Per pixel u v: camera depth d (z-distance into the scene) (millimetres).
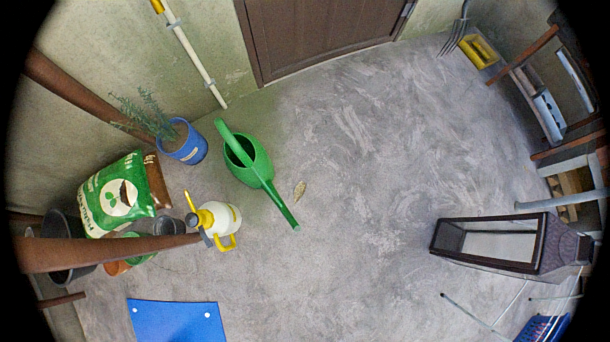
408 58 971
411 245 737
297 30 666
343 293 686
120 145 653
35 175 393
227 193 758
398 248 733
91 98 359
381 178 798
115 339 551
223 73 674
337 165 803
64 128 396
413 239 743
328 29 728
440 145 849
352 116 859
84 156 550
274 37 657
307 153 809
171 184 754
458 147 853
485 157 851
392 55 967
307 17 632
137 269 658
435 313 667
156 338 577
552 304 636
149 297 633
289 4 546
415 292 690
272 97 865
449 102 915
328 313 665
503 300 671
